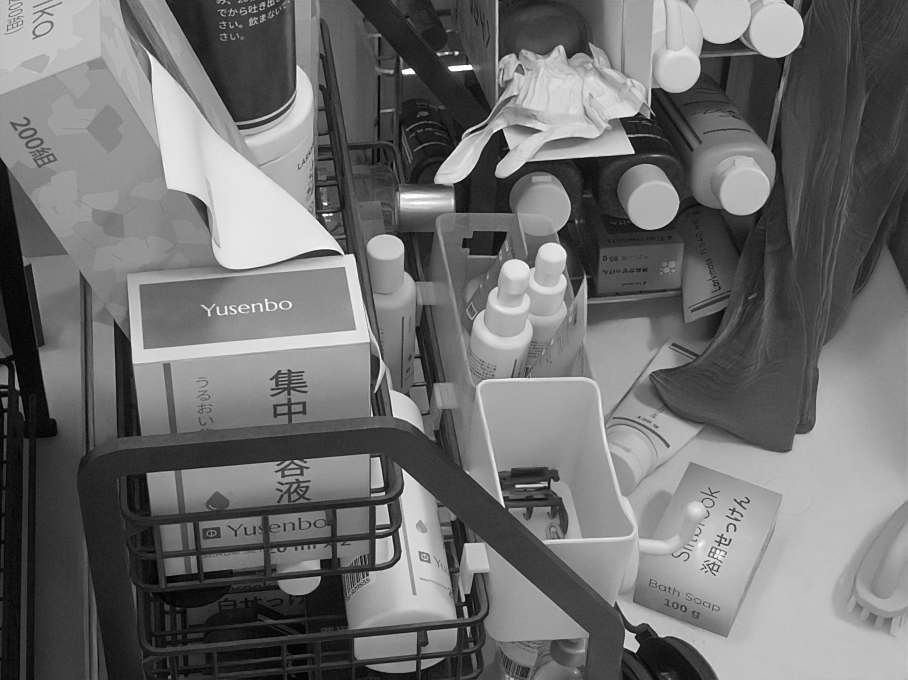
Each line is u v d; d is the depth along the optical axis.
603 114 1.037
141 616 0.856
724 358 1.265
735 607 1.127
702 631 1.143
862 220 1.298
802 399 1.257
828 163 1.204
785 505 1.215
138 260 0.757
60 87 0.692
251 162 0.868
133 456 0.736
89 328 1.262
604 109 1.037
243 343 0.732
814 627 1.148
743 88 1.339
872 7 1.190
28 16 0.718
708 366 1.269
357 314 0.745
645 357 1.303
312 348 0.733
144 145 0.717
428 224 1.026
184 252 0.757
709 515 1.159
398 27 1.047
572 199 1.163
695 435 1.254
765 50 1.117
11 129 0.703
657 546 0.897
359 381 0.749
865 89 1.241
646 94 1.041
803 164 1.219
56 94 0.694
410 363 1.005
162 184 0.731
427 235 1.268
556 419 0.929
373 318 0.866
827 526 1.204
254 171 0.800
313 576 0.819
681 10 1.076
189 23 0.834
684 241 1.320
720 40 1.112
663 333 1.320
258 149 0.880
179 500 0.782
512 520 0.800
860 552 1.190
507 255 0.964
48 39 0.703
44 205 0.730
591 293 1.299
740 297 1.255
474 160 1.056
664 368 1.286
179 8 0.832
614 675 0.889
